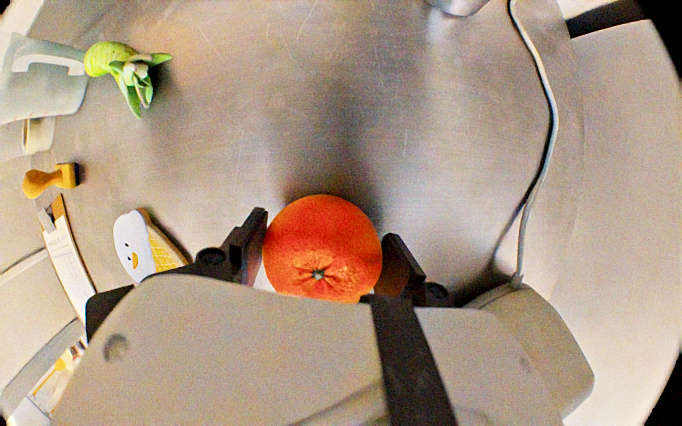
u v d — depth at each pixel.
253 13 0.096
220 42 0.102
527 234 0.129
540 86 0.093
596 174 0.110
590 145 0.112
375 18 0.095
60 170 0.114
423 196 0.126
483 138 0.112
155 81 0.109
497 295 0.121
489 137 0.111
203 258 0.065
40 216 0.141
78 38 0.079
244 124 0.119
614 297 0.070
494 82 0.099
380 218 0.132
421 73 0.104
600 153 0.099
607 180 0.093
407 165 0.121
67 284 0.196
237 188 0.131
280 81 0.111
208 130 0.120
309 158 0.123
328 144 0.121
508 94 0.100
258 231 0.087
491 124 0.109
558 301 0.164
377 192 0.127
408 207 0.129
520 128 0.106
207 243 0.144
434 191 0.125
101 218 0.146
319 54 0.105
